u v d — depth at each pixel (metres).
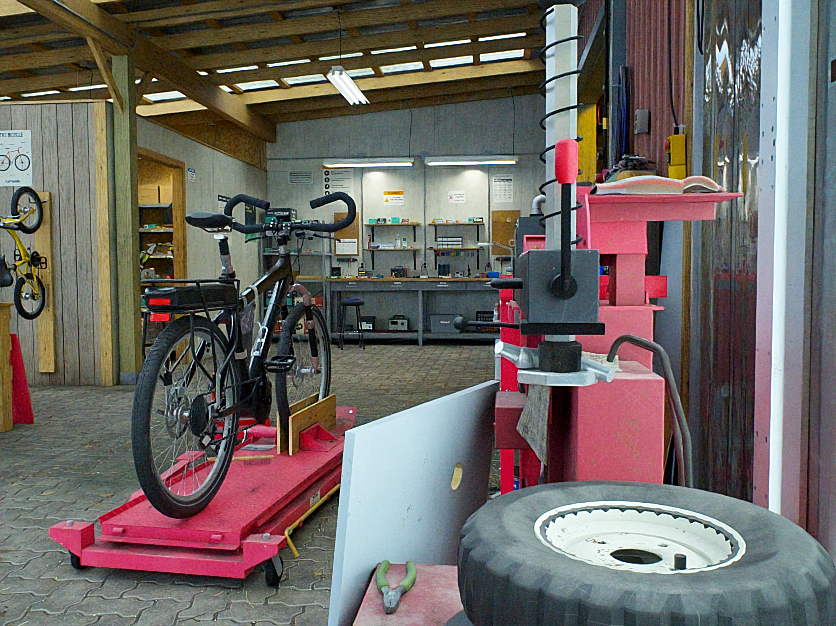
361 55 8.416
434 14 6.960
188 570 2.314
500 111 10.497
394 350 9.457
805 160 1.515
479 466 1.669
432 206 10.667
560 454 1.488
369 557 1.258
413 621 1.064
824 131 1.681
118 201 6.539
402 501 1.342
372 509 1.244
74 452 4.117
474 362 8.155
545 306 0.917
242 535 2.412
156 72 7.041
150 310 2.343
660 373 2.906
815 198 1.695
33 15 6.574
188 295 2.362
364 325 10.318
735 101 2.155
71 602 2.234
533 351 0.978
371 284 10.095
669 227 2.943
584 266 0.910
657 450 1.222
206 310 2.417
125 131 6.499
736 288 2.144
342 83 7.209
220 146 10.942
